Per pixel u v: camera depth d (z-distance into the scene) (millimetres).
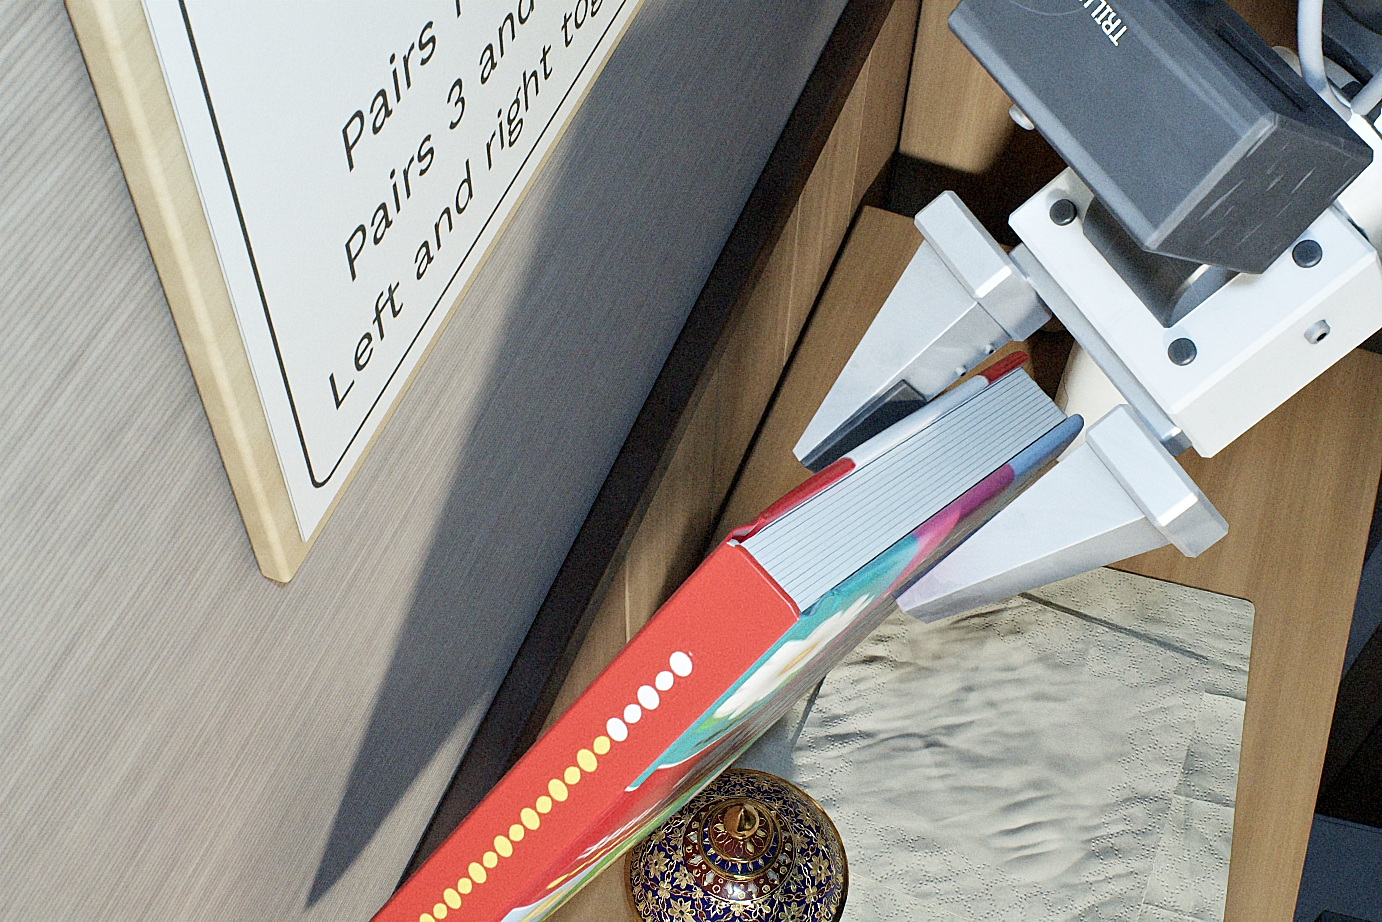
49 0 259
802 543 373
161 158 285
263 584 397
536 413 557
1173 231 309
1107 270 394
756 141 735
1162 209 309
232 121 301
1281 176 314
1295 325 375
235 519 373
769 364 888
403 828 560
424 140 381
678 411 683
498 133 422
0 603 297
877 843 772
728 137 686
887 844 771
